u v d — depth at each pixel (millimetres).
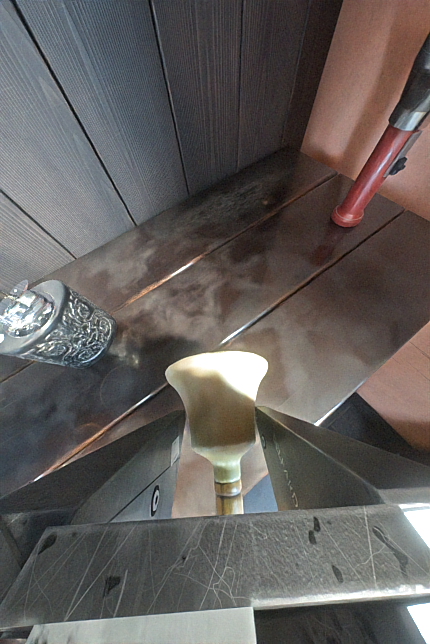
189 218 309
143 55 189
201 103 246
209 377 102
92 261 287
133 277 270
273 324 228
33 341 150
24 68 157
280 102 306
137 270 274
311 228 283
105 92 192
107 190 255
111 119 209
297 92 310
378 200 296
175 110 235
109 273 276
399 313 223
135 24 173
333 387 197
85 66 174
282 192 318
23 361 232
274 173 339
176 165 284
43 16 147
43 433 199
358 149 332
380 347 210
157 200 306
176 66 208
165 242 292
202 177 322
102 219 277
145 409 201
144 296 256
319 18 253
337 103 319
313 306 234
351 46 272
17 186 203
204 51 212
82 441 193
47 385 218
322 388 197
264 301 241
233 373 103
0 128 171
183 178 305
